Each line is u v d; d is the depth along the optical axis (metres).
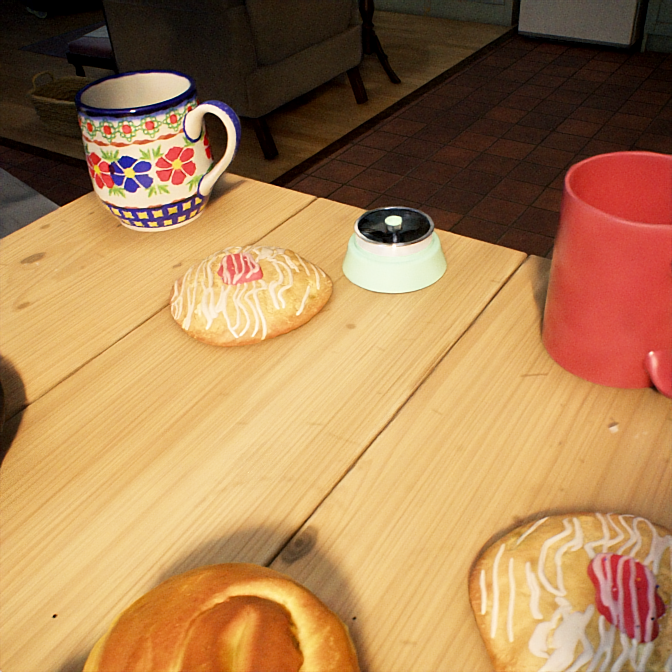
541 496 0.322
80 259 0.504
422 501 0.323
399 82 3.390
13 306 0.462
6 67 3.924
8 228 0.694
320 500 0.329
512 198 2.446
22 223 0.700
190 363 0.408
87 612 0.287
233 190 0.578
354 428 0.362
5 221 0.706
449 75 3.456
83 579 0.299
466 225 2.315
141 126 0.472
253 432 0.362
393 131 2.949
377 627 0.276
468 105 3.142
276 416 0.371
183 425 0.369
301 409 0.374
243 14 2.475
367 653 0.268
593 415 0.361
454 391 0.380
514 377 0.386
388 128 2.977
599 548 0.276
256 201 0.561
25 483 0.342
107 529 0.319
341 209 0.544
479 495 0.325
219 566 0.253
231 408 0.377
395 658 0.266
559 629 0.251
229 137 0.482
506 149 2.762
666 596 0.259
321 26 2.772
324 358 0.406
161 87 0.534
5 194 0.754
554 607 0.258
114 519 0.323
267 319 0.418
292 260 0.455
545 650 0.248
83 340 0.430
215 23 2.494
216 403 0.381
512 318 0.427
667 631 0.249
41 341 0.431
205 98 2.720
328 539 0.310
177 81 0.524
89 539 0.315
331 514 0.320
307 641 0.230
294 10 2.577
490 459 0.341
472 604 0.276
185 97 0.484
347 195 2.517
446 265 0.473
